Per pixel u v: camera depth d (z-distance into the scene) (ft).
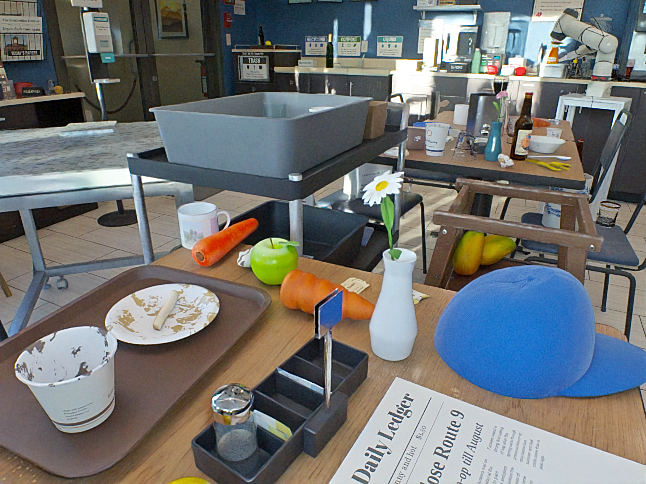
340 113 3.385
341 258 4.030
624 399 1.571
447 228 3.530
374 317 1.758
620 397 1.581
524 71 11.448
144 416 1.473
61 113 10.056
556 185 4.469
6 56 8.811
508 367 1.561
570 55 10.686
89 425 1.394
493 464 1.296
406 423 1.444
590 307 1.623
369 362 1.770
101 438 1.382
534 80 11.318
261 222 4.756
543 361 1.528
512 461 1.304
